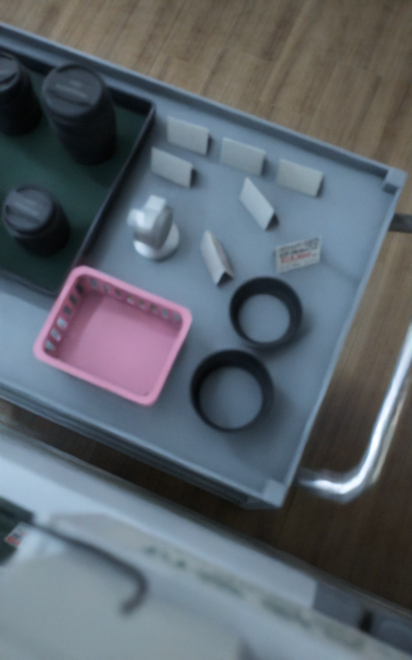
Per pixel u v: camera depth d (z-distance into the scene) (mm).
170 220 691
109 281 661
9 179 738
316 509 1391
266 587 490
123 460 1425
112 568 321
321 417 1445
